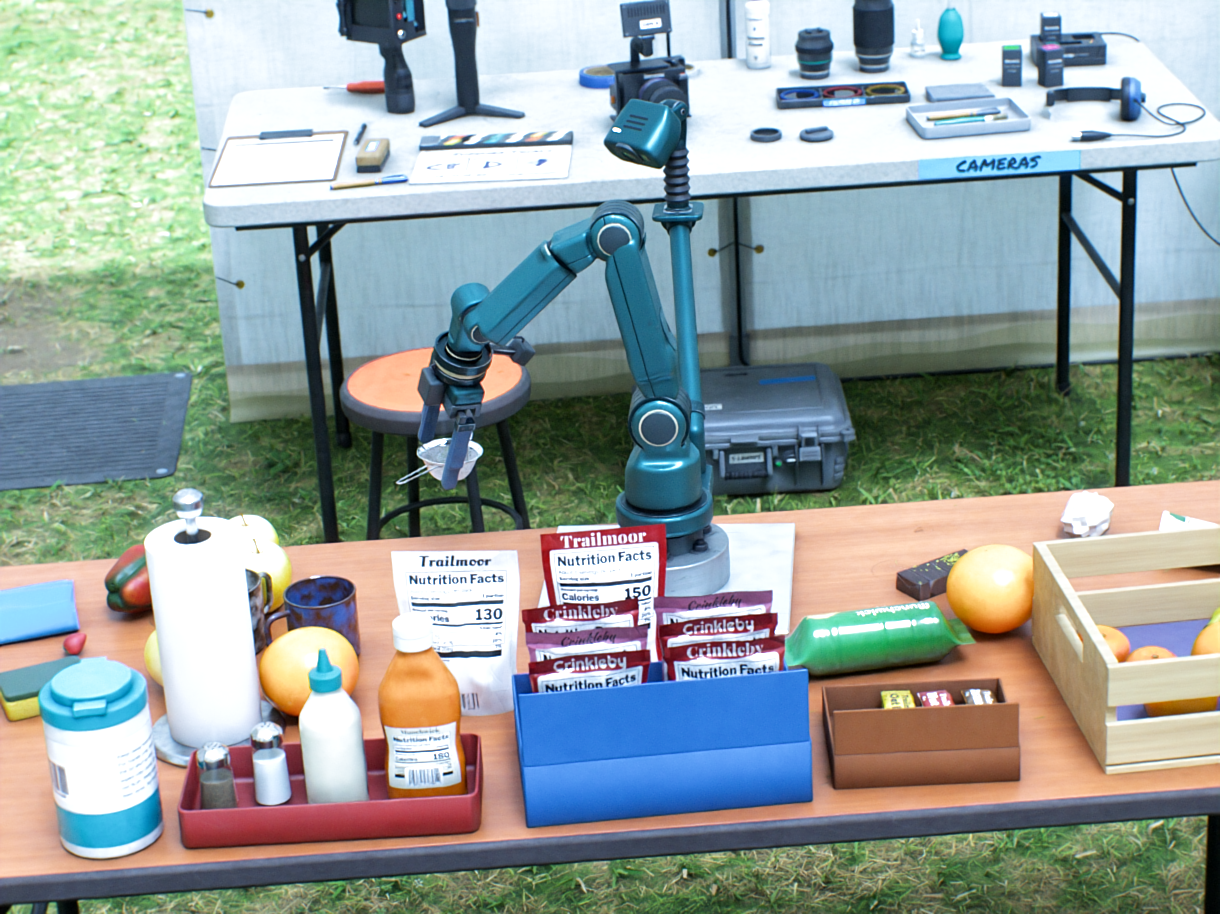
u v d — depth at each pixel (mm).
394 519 5128
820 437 5087
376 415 4479
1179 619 2965
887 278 5662
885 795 2674
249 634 2804
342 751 2635
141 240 6822
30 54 8760
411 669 2622
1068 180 5374
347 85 5256
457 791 2677
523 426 5568
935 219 5616
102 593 3205
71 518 5251
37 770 2812
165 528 2792
